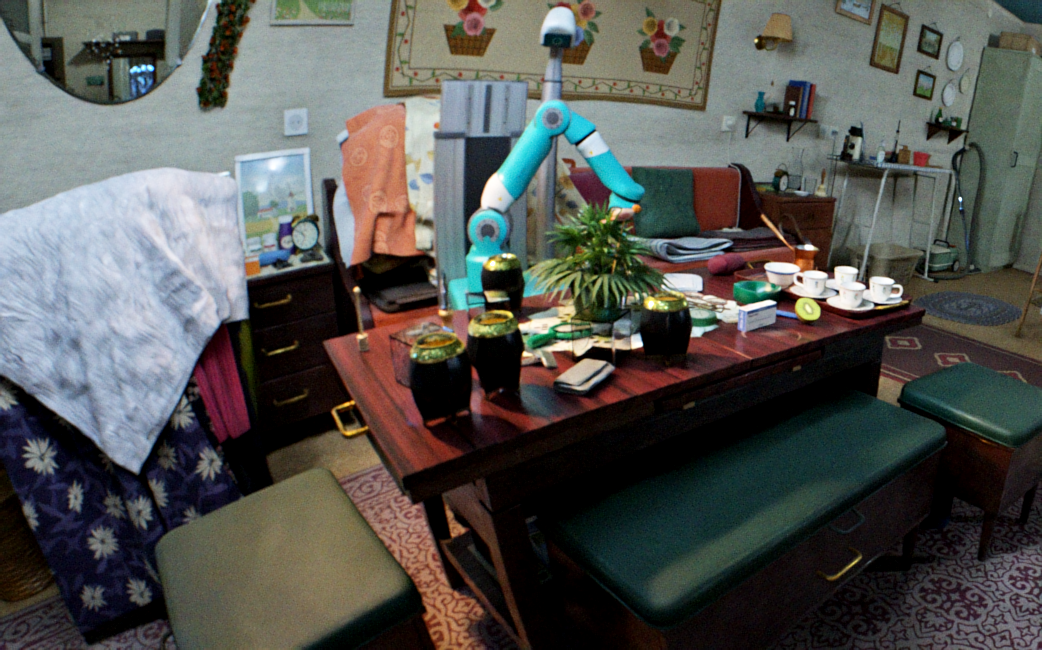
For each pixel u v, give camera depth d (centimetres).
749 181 288.5
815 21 305.6
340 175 123.7
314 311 108.1
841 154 337.8
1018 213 553.9
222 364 61.8
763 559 85.8
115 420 37.2
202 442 56.0
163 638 29.1
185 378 51.5
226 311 59.5
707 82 258.4
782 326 122.0
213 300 56.1
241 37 72.7
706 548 80.8
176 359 49.4
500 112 111.9
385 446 52.6
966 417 146.5
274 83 90.0
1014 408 153.4
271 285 93.1
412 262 132.5
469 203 114.1
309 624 42.1
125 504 39.8
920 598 141.3
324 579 48.1
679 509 86.5
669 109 246.6
